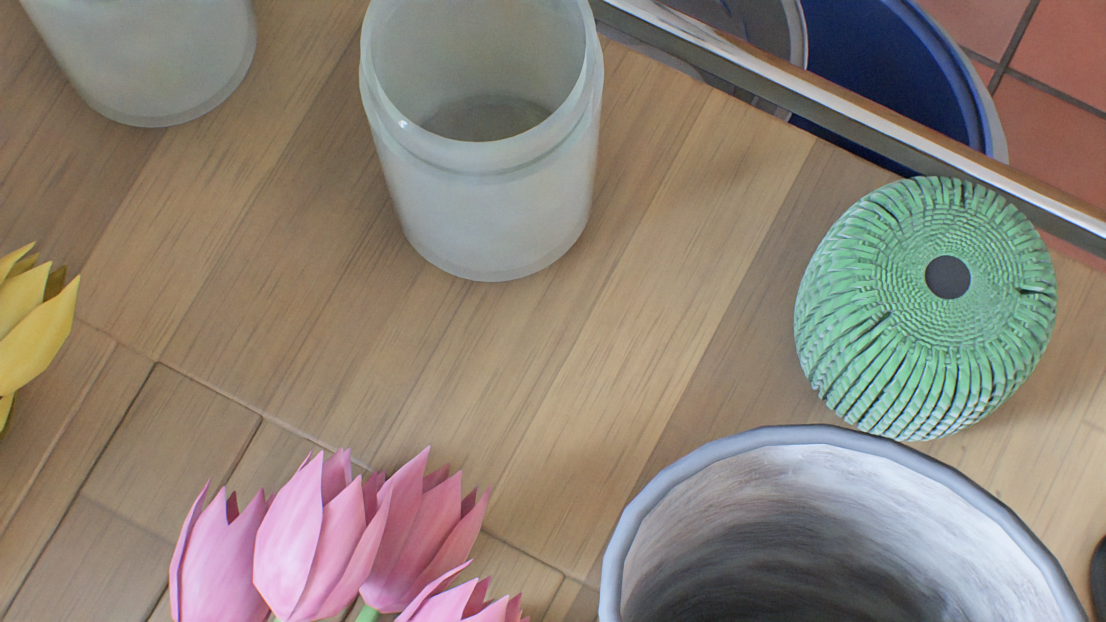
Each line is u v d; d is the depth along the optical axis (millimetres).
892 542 465
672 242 705
